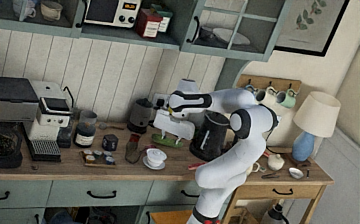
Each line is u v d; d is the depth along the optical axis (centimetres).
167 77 323.6
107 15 267.0
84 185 279.6
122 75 311.2
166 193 304.3
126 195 293.7
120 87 314.5
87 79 303.8
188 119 345.0
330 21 353.8
